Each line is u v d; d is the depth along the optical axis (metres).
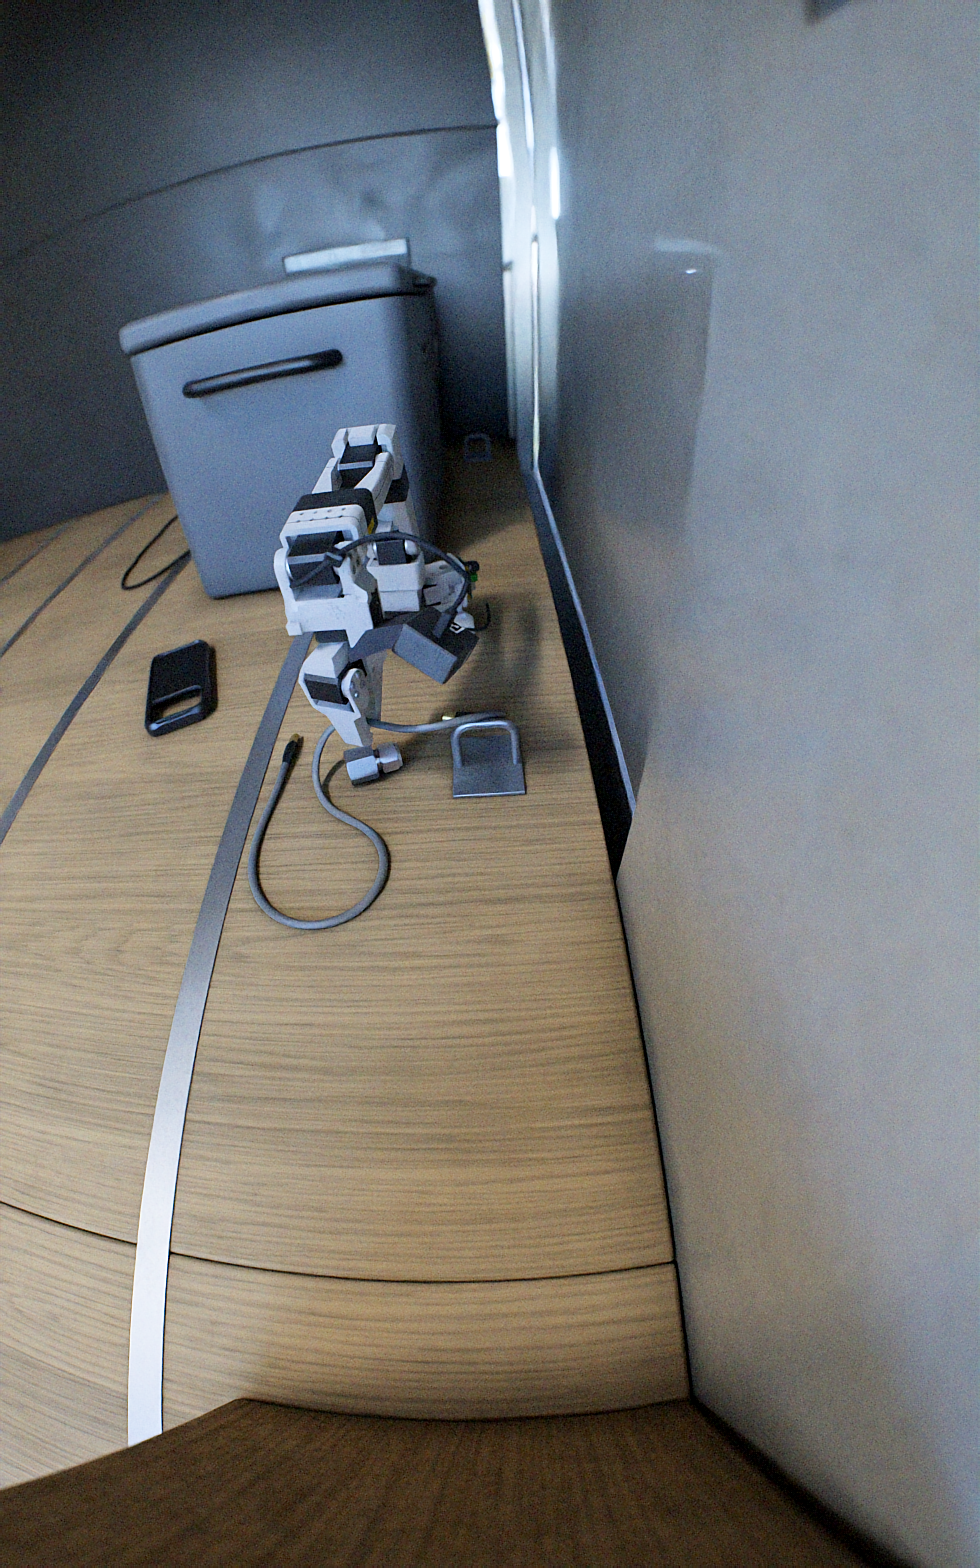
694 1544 0.067
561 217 0.543
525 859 0.423
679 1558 0.062
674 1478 0.108
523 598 0.679
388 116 0.625
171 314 0.433
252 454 0.578
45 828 0.454
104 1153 0.269
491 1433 0.165
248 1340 0.205
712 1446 0.127
